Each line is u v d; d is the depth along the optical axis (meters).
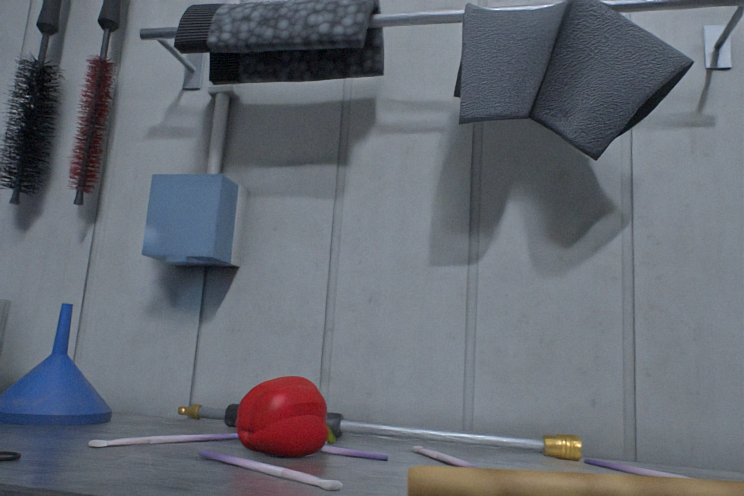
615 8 0.712
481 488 0.406
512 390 0.763
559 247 0.785
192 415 0.786
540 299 0.777
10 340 0.931
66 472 0.450
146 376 0.872
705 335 0.729
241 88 0.931
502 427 0.757
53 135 0.989
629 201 0.781
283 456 0.584
